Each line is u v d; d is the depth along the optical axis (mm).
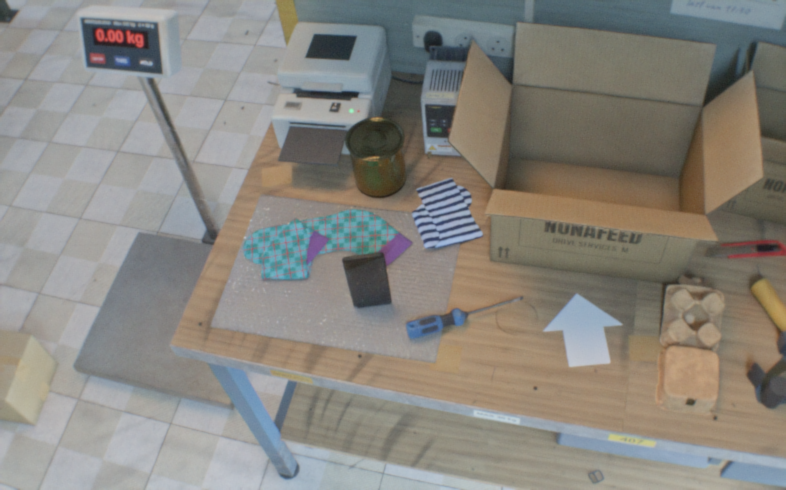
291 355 1329
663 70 1294
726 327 1301
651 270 1333
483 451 1802
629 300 1346
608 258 1330
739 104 1224
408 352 1318
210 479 2023
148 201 2590
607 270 1360
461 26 1543
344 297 1389
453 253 1427
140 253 2362
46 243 2518
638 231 1095
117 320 2228
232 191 2589
